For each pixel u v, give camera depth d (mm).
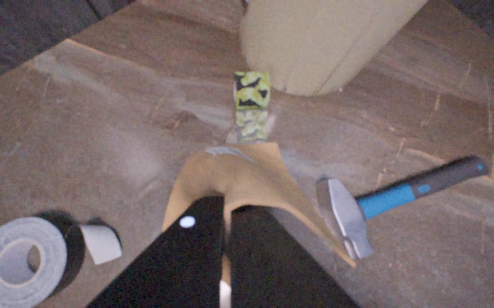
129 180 289
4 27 275
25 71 318
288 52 252
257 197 88
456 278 277
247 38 293
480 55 354
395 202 264
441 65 347
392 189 275
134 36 338
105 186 286
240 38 323
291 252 63
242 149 274
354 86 333
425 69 344
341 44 223
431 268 279
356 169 304
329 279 54
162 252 61
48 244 238
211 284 51
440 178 275
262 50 278
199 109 315
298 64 263
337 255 278
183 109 314
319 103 324
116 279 52
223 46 340
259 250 63
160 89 319
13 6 265
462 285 276
